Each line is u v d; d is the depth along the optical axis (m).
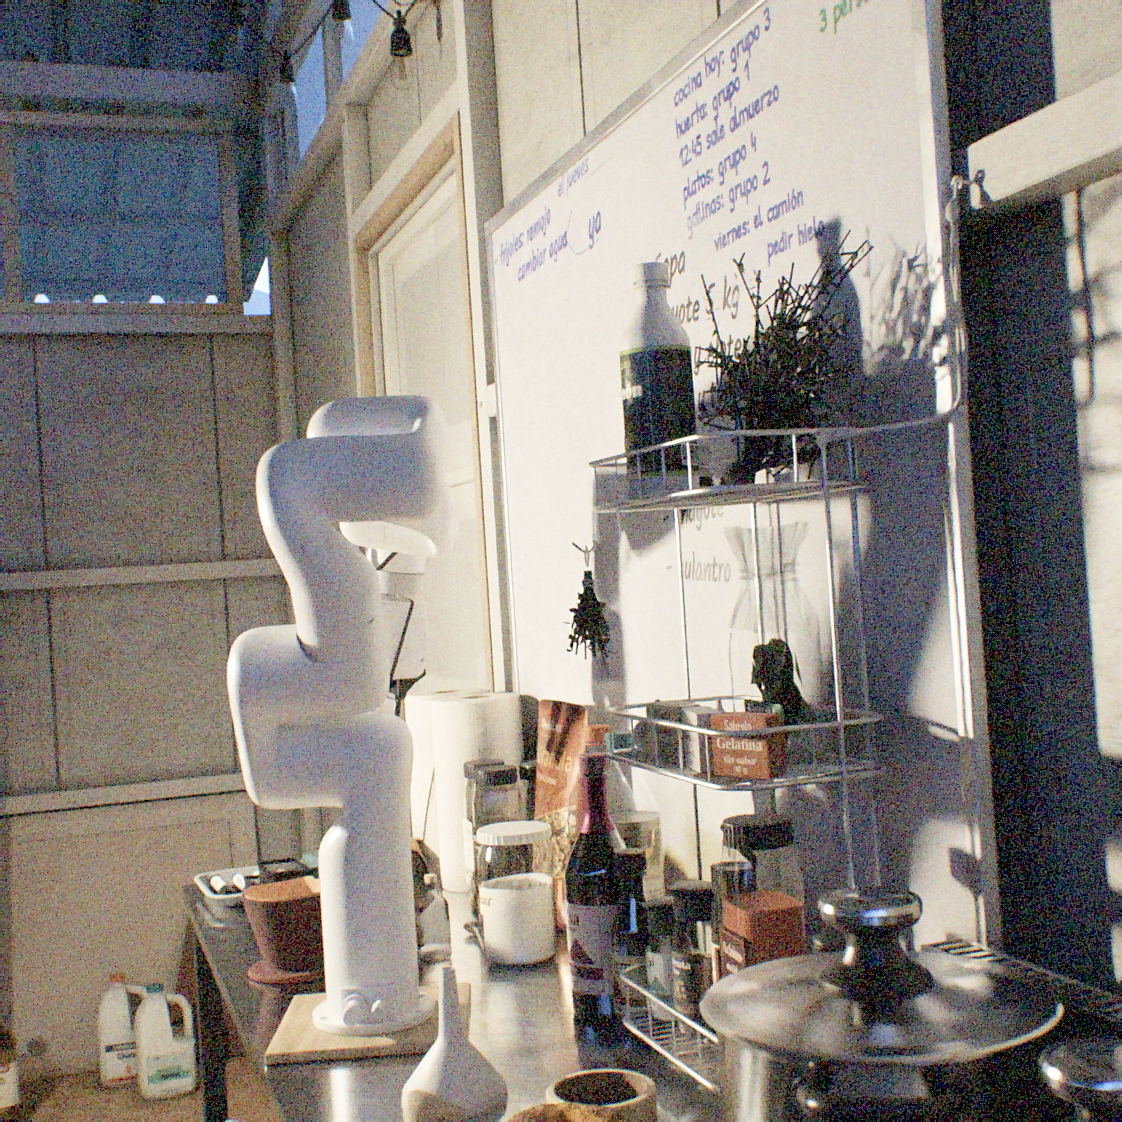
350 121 3.239
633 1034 1.399
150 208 5.444
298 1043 1.401
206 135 4.783
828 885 1.327
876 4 1.175
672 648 1.636
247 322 4.385
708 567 1.534
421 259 2.948
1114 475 1.033
